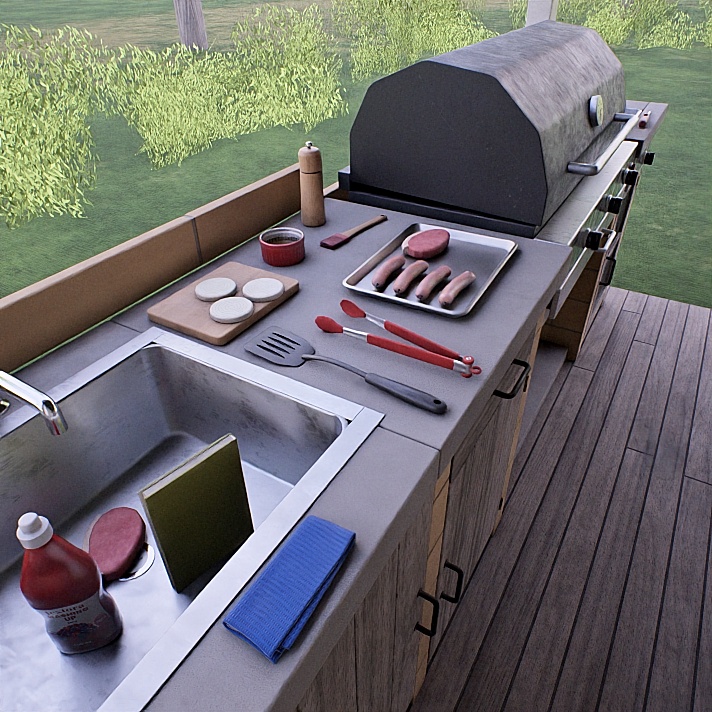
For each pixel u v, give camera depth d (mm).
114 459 897
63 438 801
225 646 500
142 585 754
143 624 710
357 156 1334
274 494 878
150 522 673
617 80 1655
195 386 894
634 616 1444
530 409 2012
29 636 700
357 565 564
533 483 1810
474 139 1169
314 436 795
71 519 845
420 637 1114
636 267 3033
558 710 1268
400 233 1186
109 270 932
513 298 993
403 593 866
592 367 2308
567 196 1417
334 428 761
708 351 2387
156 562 783
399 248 1164
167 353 887
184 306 952
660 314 2634
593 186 1470
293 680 483
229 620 504
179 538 701
